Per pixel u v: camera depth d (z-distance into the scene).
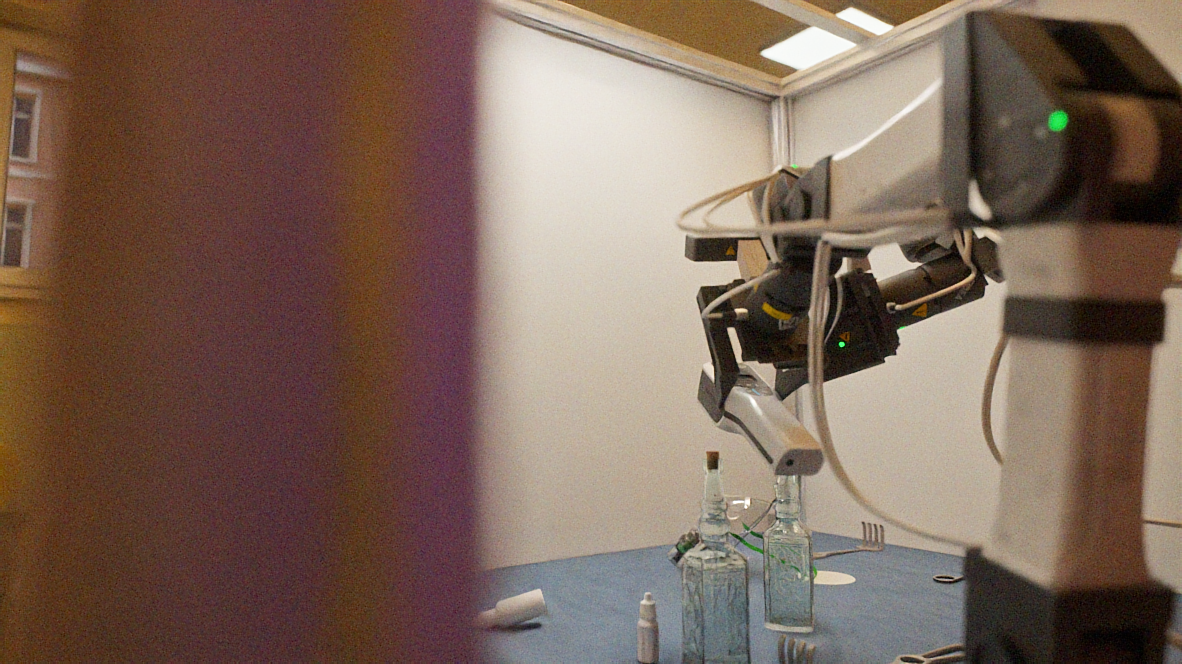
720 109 1.623
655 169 1.504
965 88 0.406
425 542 0.079
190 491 0.068
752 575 1.181
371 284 0.082
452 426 0.082
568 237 1.371
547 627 0.910
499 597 0.085
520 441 1.280
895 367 1.454
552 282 1.344
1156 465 1.097
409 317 0.081
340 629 0.082
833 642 0.851
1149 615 0.369
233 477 0.070
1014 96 0.376
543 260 1.337
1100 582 0.368
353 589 0.081
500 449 0.086
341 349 0.085
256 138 0.073
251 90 0.073
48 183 0.064
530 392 1.299
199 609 0.067
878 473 1.471
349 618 0.082
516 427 1.278
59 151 0.064
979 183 0.400
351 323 0.086
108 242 0.067
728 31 3.868
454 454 0.082
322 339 0.084
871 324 0.808
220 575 0.068
